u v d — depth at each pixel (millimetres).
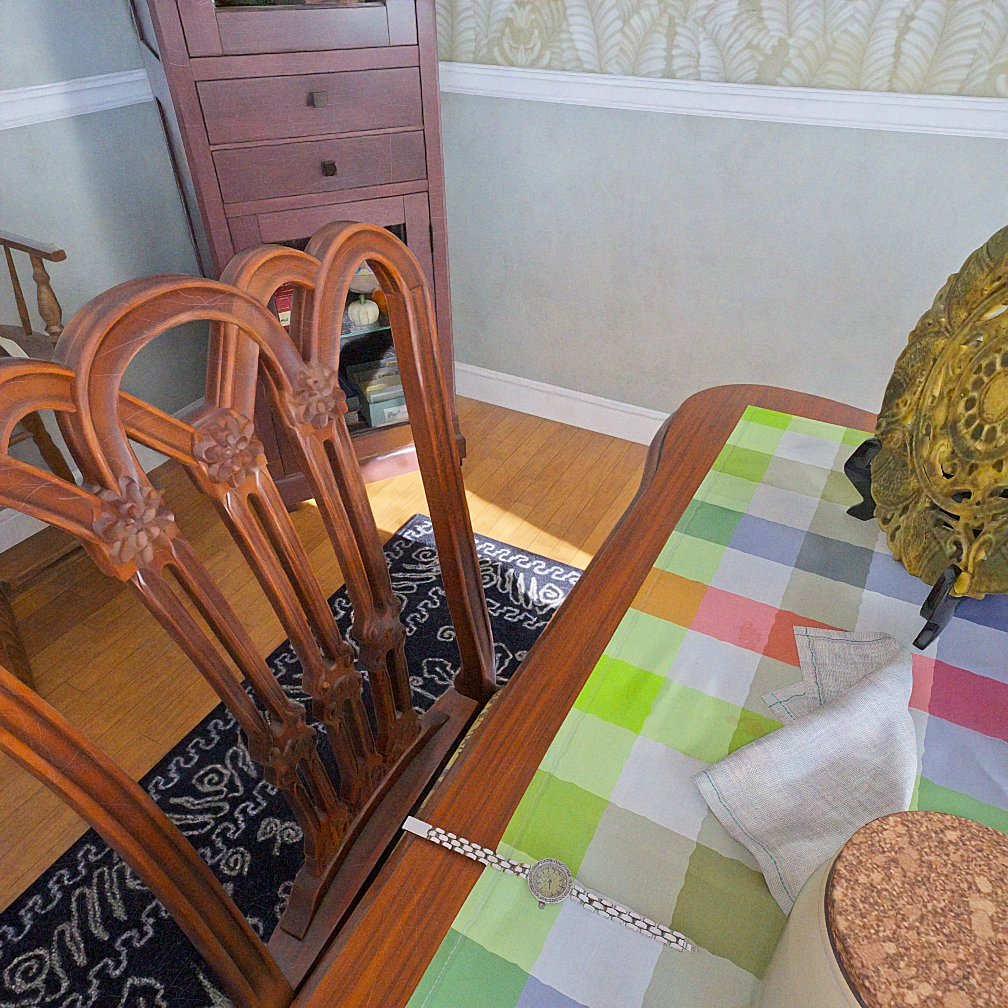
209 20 1375
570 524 1950
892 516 631
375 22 1489
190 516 1985
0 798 1358
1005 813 479
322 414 681
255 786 1362
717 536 690
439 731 935
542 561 1830
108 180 1829
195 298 586
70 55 1684
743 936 421
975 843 325
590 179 1919
